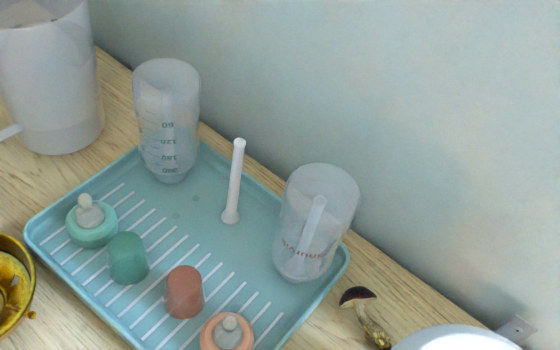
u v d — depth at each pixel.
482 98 0.369
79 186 0.495
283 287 0.481
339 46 0.423
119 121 0.580
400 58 0.393
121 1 0.583
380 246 0.554
